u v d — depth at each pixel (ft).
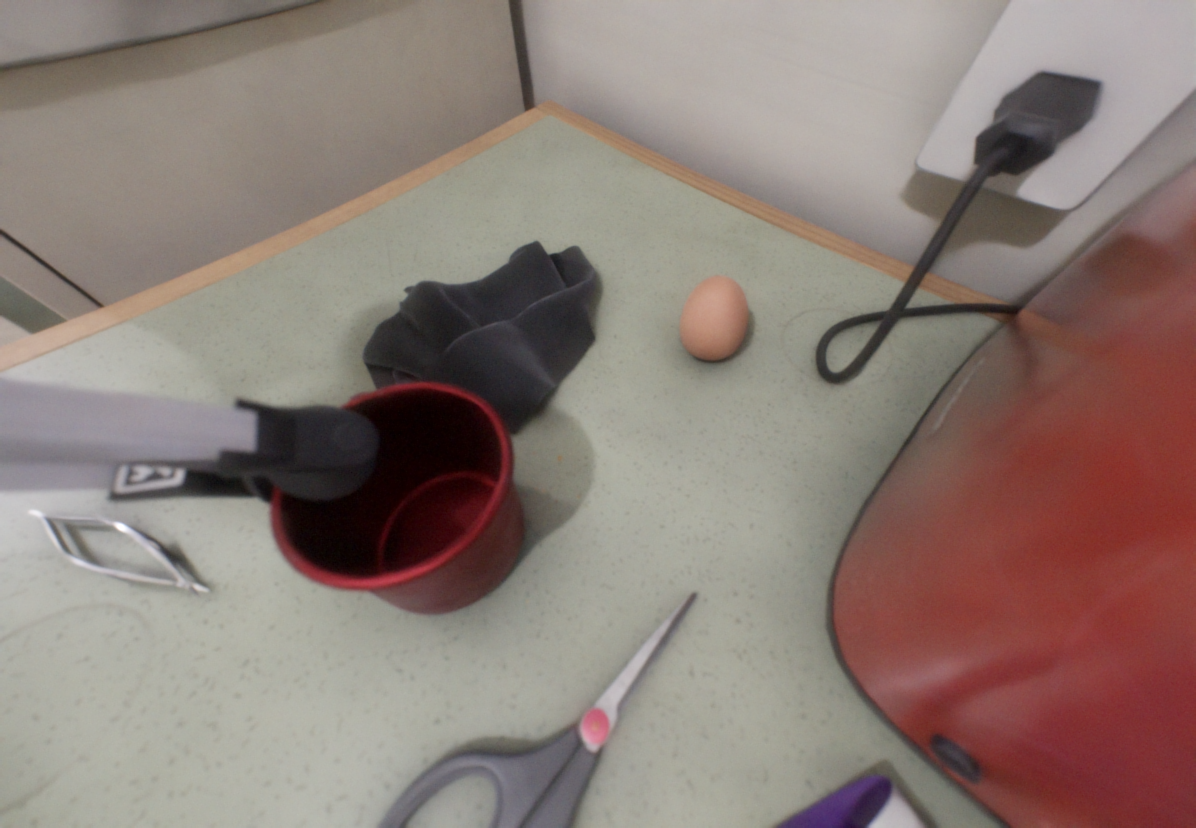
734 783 0.689
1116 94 0.853
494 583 0.787
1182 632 0.350
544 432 0.985
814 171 1.340
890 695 0.649
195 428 0.499
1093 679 0.412
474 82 1.632
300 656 0.771
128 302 1.164
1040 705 0.466
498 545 0.718
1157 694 0.382
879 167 1.239
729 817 0.672
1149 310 0.437
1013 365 0.644
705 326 0.977
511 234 1.330
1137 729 0.410
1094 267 0.669
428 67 1.505
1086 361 0.463
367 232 1.322
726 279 0.968
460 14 1.502
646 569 0.836
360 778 0.694
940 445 0.677
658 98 1.514
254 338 1.115
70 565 0.853
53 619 0.811
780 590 0.821
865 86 1.162
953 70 1.059
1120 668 0.391
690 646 0.774
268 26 1.214
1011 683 0.477
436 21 1.462
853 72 1.161
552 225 1.353
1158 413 0.362
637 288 1.220
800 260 1.275
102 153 1.137
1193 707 0.370
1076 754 0.471
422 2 1.415
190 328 1.128
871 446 0.973
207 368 1.068
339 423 0.630
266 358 1.085
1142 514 0.354
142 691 0.756
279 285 1.207
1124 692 0.399
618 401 1.029
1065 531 0.398
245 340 1.112
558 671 0.755
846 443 0.976
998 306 1.151
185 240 1.304
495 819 0.643
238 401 0.543
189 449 0.564
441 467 0.906
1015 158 0.825
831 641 0.756
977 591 0.476
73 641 0.794
